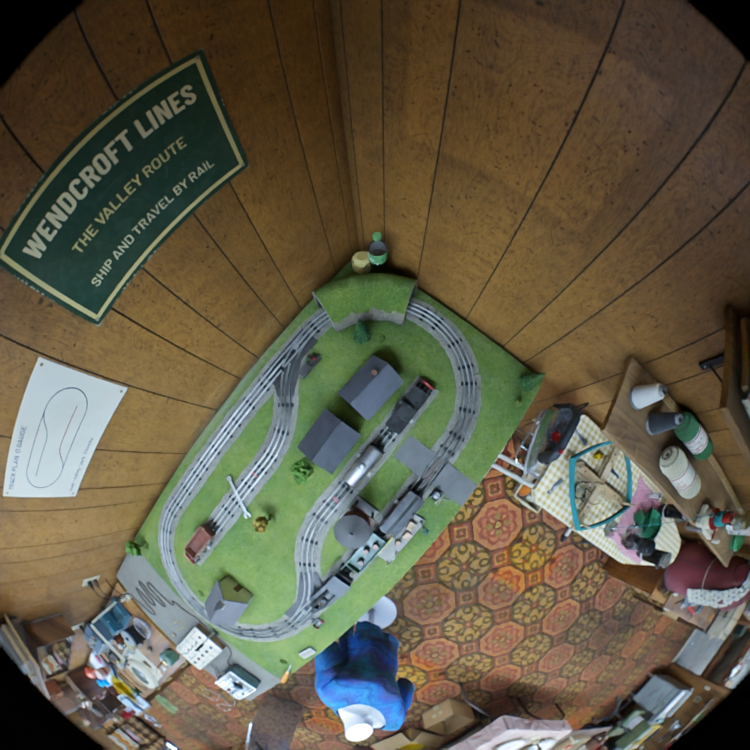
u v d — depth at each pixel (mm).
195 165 378
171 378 679
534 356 942
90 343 387
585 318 631
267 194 584
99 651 450
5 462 204
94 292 345
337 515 877
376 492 898
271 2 180
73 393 383
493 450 930
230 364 903
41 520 319
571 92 239
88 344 382
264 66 309
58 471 381
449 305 1068
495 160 457
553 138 336
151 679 385
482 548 1530
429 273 978
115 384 498
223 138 381
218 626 719
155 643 670
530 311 775
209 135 352
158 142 281
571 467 803
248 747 515
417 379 995
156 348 575
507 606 1401
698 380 434
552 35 166
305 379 997
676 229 284
